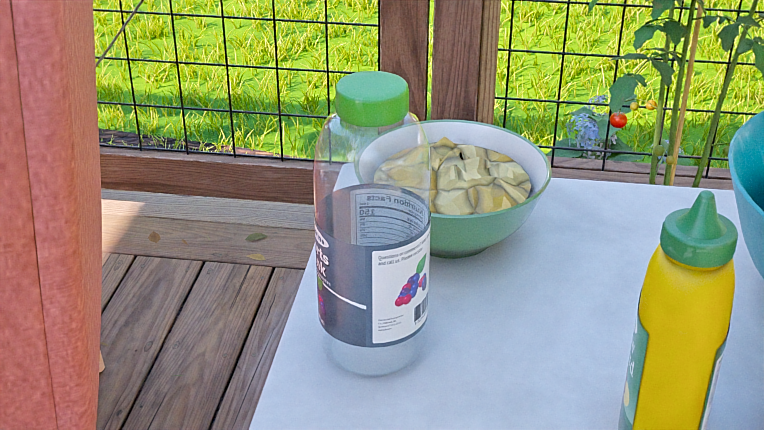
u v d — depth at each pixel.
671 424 0.584
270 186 2.149
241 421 1.703
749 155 0.753
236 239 2.161
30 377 1.151
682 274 0.551
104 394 1.757
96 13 4.246
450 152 0.809
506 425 0.652
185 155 2.159
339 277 0.647
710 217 0.545
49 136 0.974
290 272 2.061
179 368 1.814
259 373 1.804
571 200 0.882
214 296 1.992
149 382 1.783
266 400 0.671
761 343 0.720
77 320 1.126
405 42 1.935
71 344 1.141
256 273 2.057
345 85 0.609
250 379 1.791
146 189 2.198
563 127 3.429
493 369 0.697
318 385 0.683
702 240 0.544
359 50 3.930
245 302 1.976
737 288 0.775
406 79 1.976
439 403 0.668
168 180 2.178
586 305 0.757
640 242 0.827
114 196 2.304
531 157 0.829
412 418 0.657
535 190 0.806
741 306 0.756
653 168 1.730
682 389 0.569
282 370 0.695
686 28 1.501
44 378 1.162
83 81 1.147
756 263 0.697
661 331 0.556
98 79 3.699
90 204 1.254
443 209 0.768
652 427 0.589
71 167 1.015
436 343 0.720
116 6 4.426
